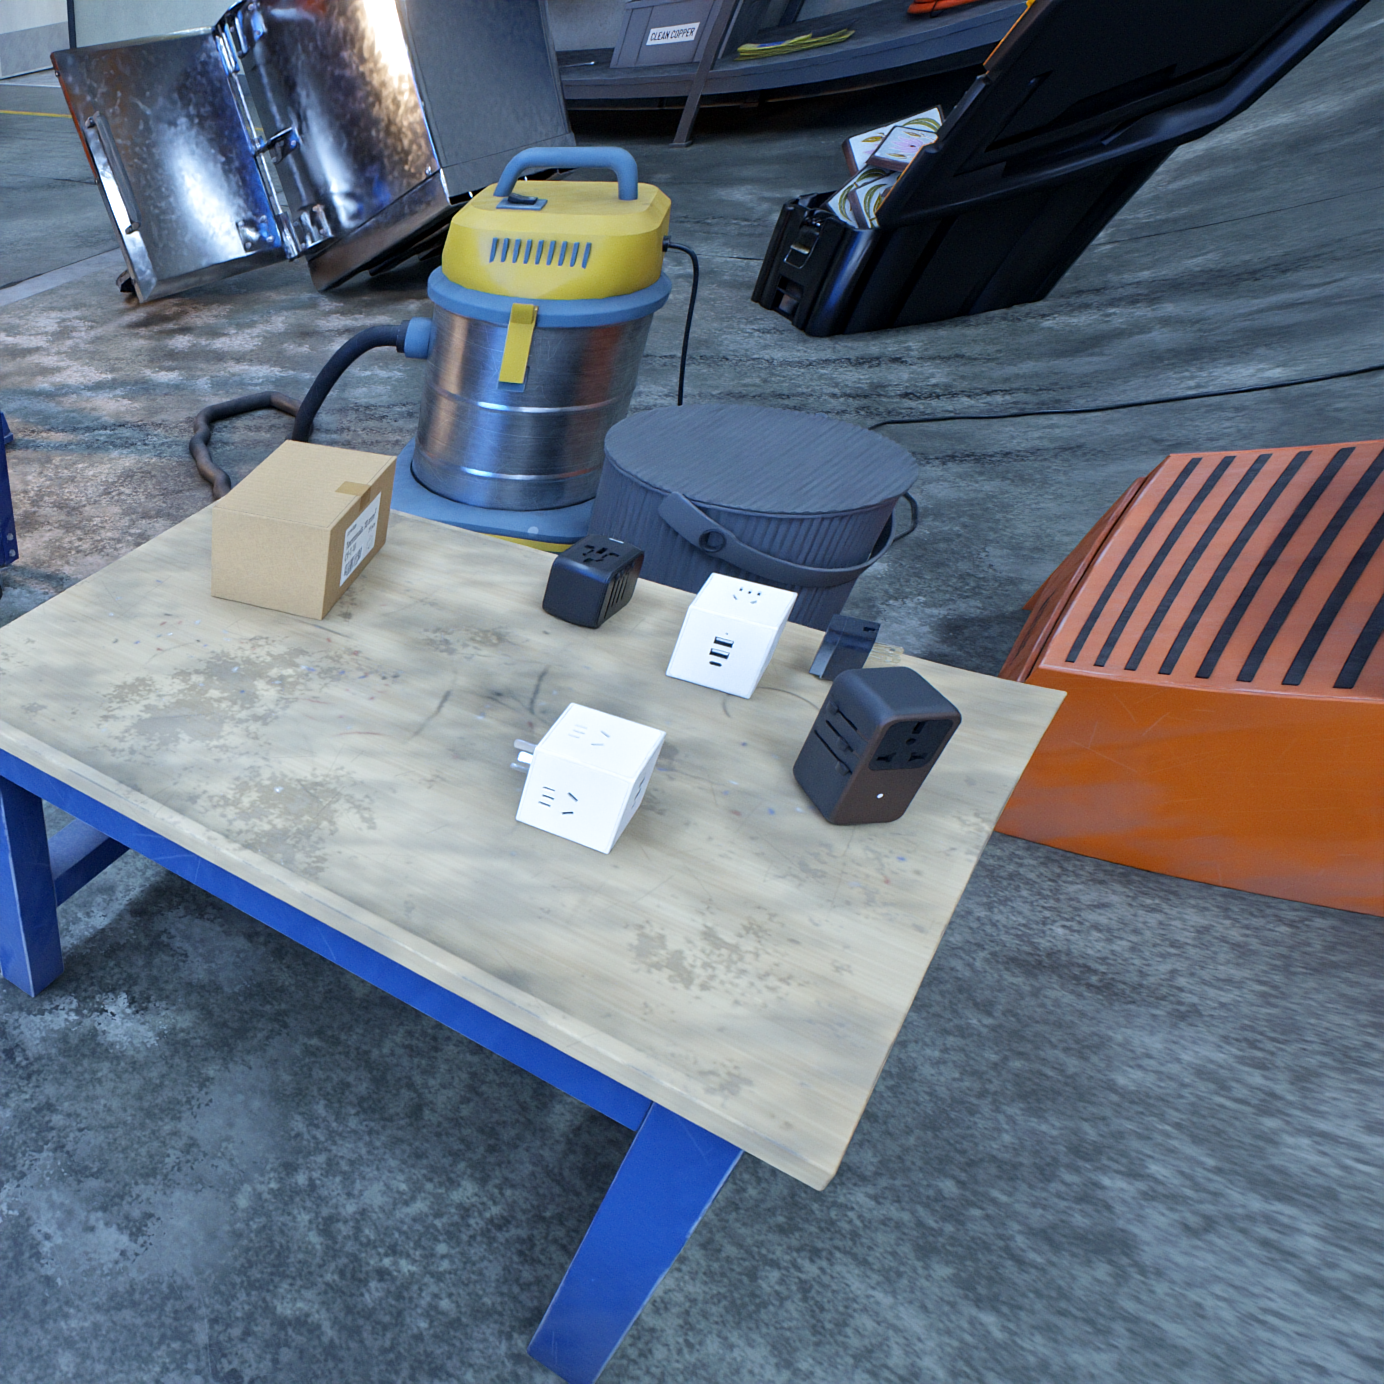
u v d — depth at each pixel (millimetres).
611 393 1511
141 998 1101
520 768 715
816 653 820
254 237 2766
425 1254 882
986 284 2374
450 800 734
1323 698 1031
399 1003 1077
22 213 3900
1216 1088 967
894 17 3841
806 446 1205
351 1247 890
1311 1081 975
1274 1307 845
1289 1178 913
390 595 948
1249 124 2904
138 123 2595
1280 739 1053
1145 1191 898
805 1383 791
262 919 747
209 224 2704
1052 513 1732
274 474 952
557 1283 857
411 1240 891
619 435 1250
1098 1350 813
